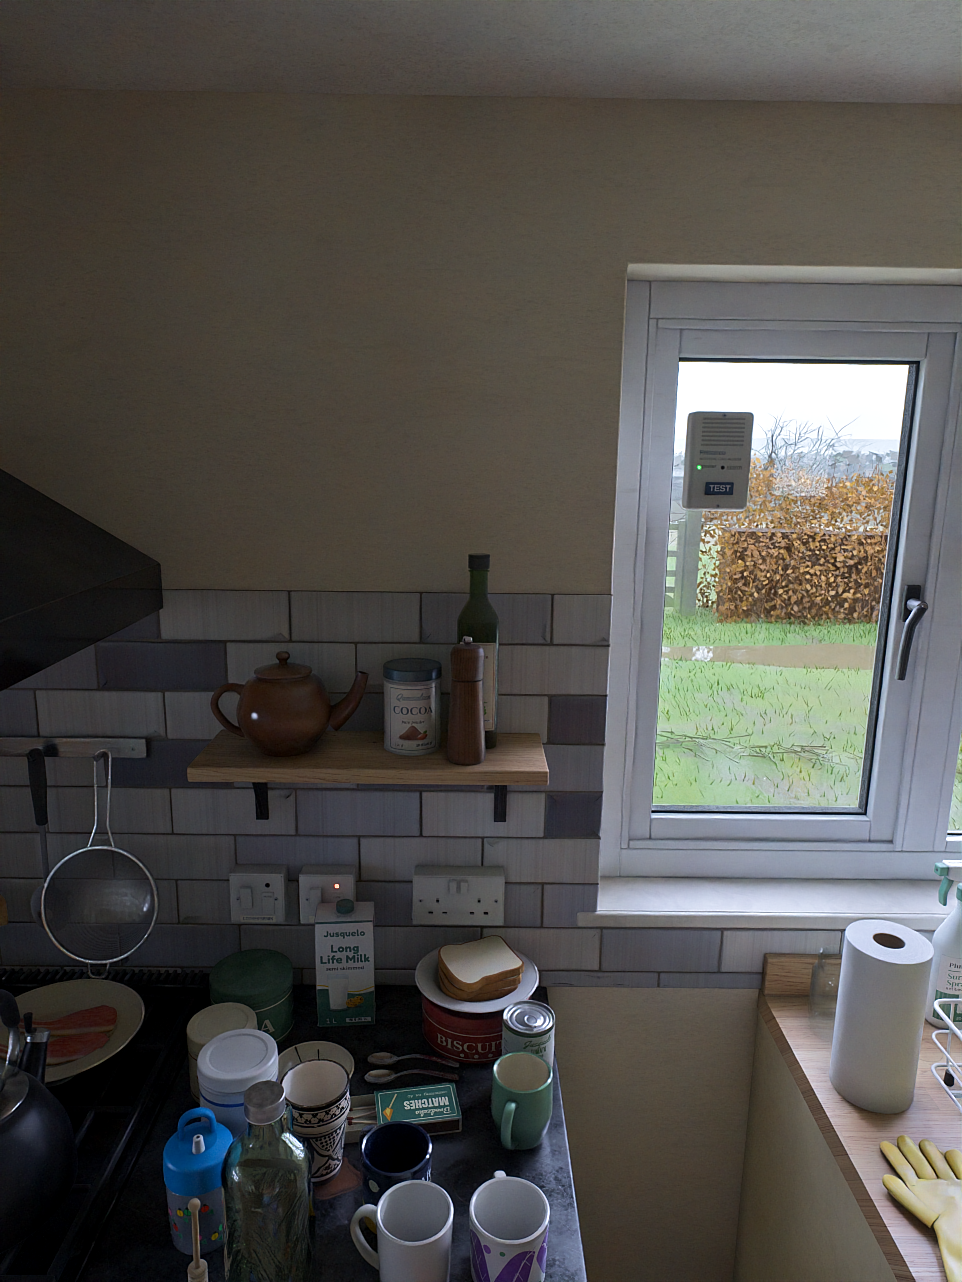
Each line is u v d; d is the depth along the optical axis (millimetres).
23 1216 958
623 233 1227
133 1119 1143
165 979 1423
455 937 1454
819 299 1355
